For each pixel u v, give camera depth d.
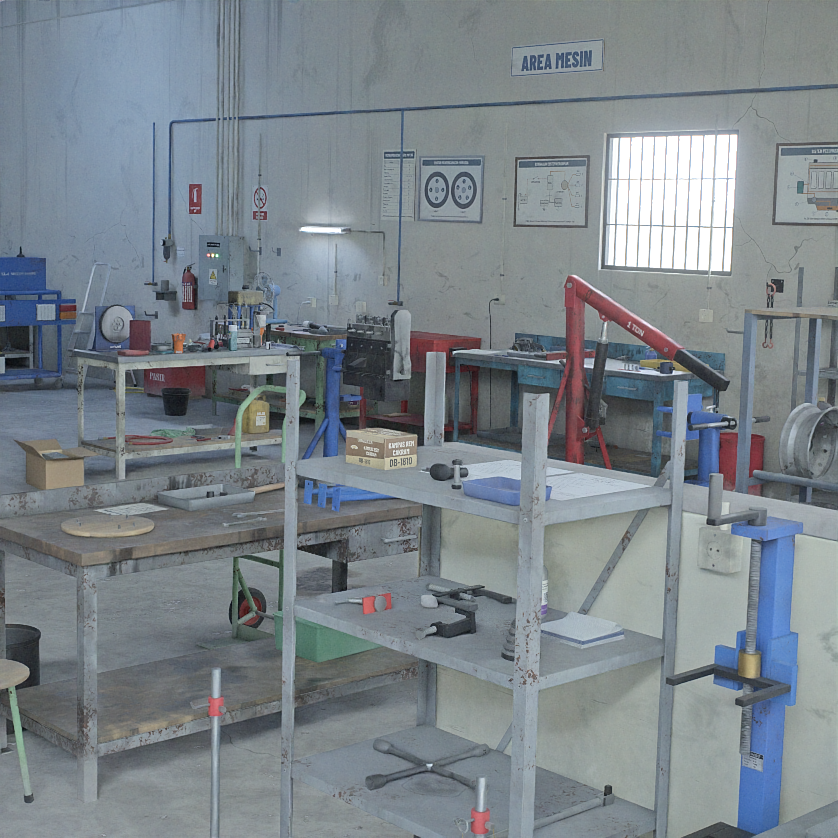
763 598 2.978
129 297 16.132
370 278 13.223
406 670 5.611
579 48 11.282
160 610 7.044
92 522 4.981
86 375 16.899
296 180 13.894
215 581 7.628
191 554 4.897
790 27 9.949
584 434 8.998
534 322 11.818
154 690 5.222
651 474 10.167
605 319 8.836
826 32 9.755
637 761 3.482
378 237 13.108
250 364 11.109
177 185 15.323
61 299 15.518
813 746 3.128
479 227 12.193
